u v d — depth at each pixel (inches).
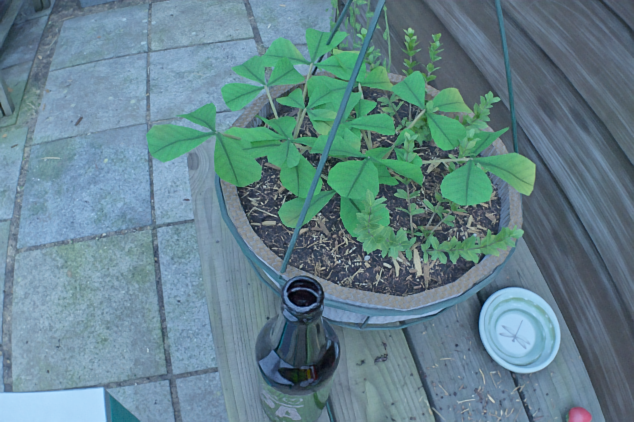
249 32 83.43
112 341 47.79
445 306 14.02
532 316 19.03
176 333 49.23
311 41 17.53
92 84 72.35
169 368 47.01
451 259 13.97
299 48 81.32
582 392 17.36
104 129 66.38
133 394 44.63
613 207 18.17
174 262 54.37
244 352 17.70
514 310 19.19
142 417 43.32
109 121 67.38
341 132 15.06
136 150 64.20
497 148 18.04
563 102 20.43
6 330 46.67
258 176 13.60
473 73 27.76
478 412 16.85
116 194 59.45
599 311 19.79
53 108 68.51
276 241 15.39
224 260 20.02
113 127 66.70
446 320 19.16
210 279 19.43
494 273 14.76
